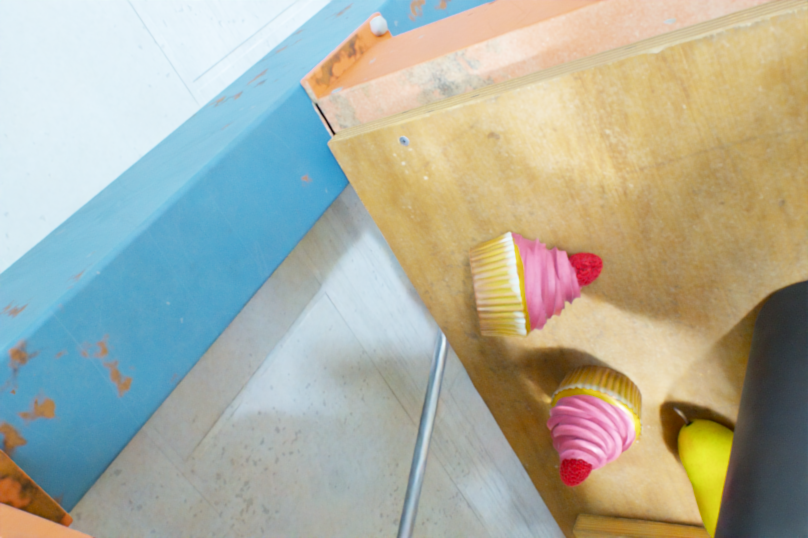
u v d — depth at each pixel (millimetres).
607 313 500
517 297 440
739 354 473
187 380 619
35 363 358
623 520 640
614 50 397
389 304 827
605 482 622
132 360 396
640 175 422
